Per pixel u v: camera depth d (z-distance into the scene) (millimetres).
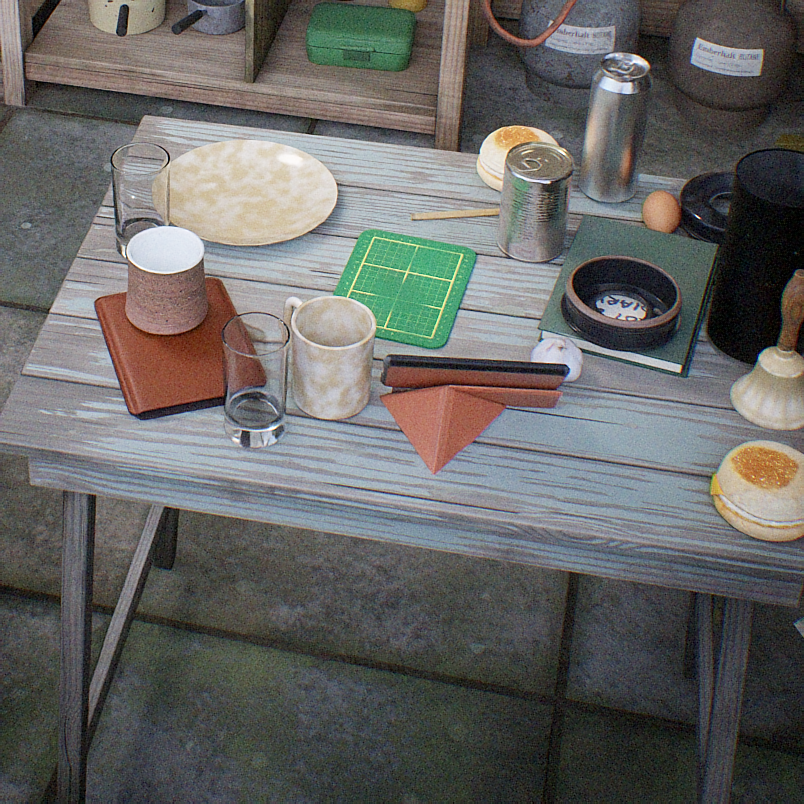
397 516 1640
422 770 2188
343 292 1853
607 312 1799
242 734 2234
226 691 2291
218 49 3461
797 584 1577
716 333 1767
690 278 1847
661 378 1741
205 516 2557
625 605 2414
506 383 1650
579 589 2439
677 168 3320
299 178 2027
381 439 1668
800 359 1679
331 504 1616
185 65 3409
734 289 1723
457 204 1994
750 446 1591
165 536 2434
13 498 2590
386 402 1703
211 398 1714
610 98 1915
